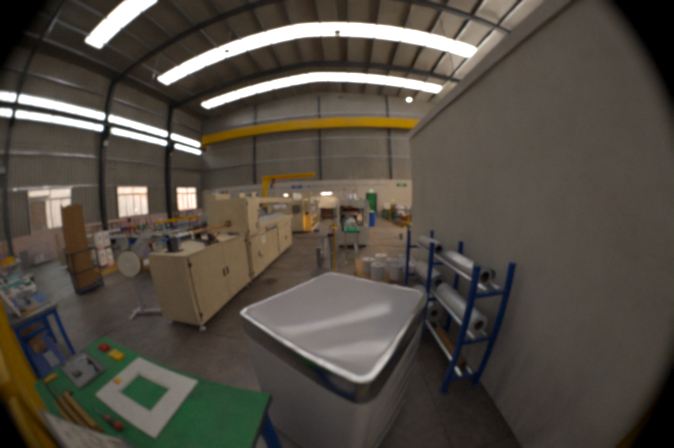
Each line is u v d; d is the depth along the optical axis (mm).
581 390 347
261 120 16658
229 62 9609
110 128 6708
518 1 2755
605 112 280
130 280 3433
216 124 16927
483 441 711
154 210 12247
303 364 650
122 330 1766
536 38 476
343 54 10347
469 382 1272
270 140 16953
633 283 232
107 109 6487
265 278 4030
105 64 4691
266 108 16427
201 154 17355
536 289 864
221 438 412
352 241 6183
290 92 15371
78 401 269
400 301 986
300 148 16937
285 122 15683
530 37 513
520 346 910
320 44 9388
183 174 15344
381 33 7938
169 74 8548
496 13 4053
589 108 362
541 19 351
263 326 801
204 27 5661
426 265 2249
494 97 1072
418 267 2353
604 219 407
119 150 8394
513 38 628
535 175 858
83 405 270
